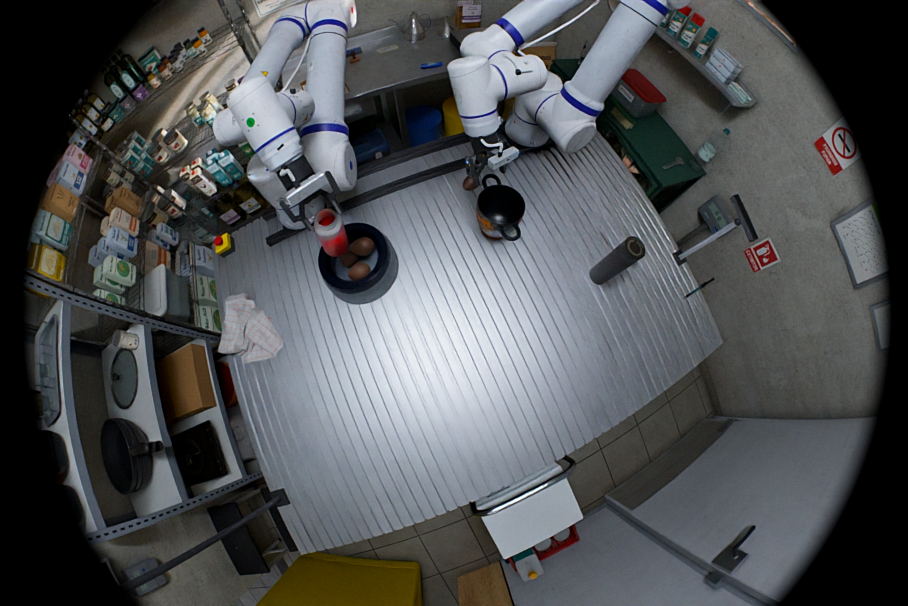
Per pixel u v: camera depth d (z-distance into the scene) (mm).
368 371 903
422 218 1032
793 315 960
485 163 752
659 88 1217
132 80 581
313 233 1010
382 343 925
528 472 842
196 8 592
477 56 527
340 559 1410
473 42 588
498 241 1019
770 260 1029
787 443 857
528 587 1129
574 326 956
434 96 1981
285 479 805
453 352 926
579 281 994
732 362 1486
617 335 953
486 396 897
